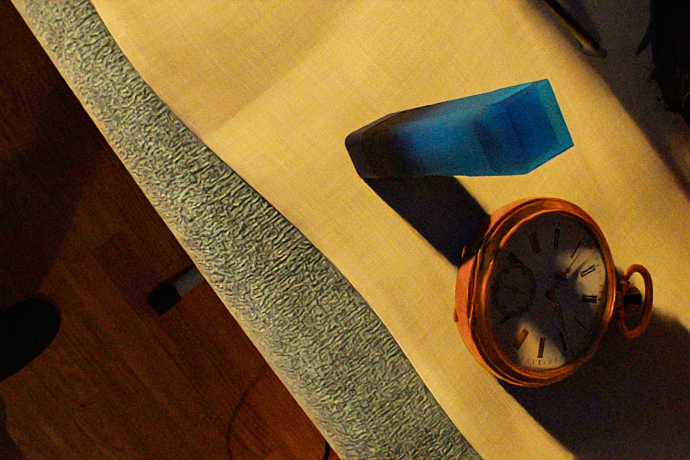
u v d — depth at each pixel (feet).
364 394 0.604
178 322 3.421
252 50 0.546
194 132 0.534
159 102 0.528
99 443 3.314
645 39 0.690
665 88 0.673
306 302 0.580
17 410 3.167
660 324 0.719
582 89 0.663
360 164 0.567
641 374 0.714
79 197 3.217
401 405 0.617
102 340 3.295
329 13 0.568
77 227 3.223
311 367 0.591
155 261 3.364
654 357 0.719
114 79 0.518
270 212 0.564
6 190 3.096
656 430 0.728
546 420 0.670
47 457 3.227
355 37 0.577
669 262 0.718
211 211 0.550
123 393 3.344
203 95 0.534
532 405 0.662
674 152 0.707
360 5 0.577
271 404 3.616
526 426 0.661
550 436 0.673
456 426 0.636
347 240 0.583
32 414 3.193
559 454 0.679
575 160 0.665
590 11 0.663
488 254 0.590
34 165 3.134
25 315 3.087
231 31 0.539
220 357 3.506
